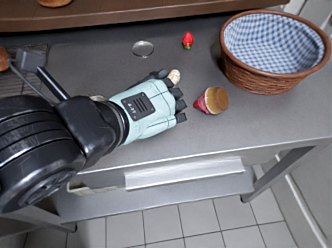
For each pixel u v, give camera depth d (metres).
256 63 0.616
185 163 0.504
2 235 0.974
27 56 0.230
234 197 1.266
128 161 0.470
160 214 1.220
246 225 1.186
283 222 1.194
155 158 0.473
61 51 0.670
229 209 1.231
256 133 0.505
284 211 1.184
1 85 0.596
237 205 1.242
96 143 0.209
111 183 0.573
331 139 0.511
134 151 0.483
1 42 0.693
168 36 0.705
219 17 0.758
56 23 0.648
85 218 0.997
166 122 0.301
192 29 0.723
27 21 0.632
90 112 0.222
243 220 1.200
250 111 0.539
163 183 0.533
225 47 0.529
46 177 0.164
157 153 0.480
